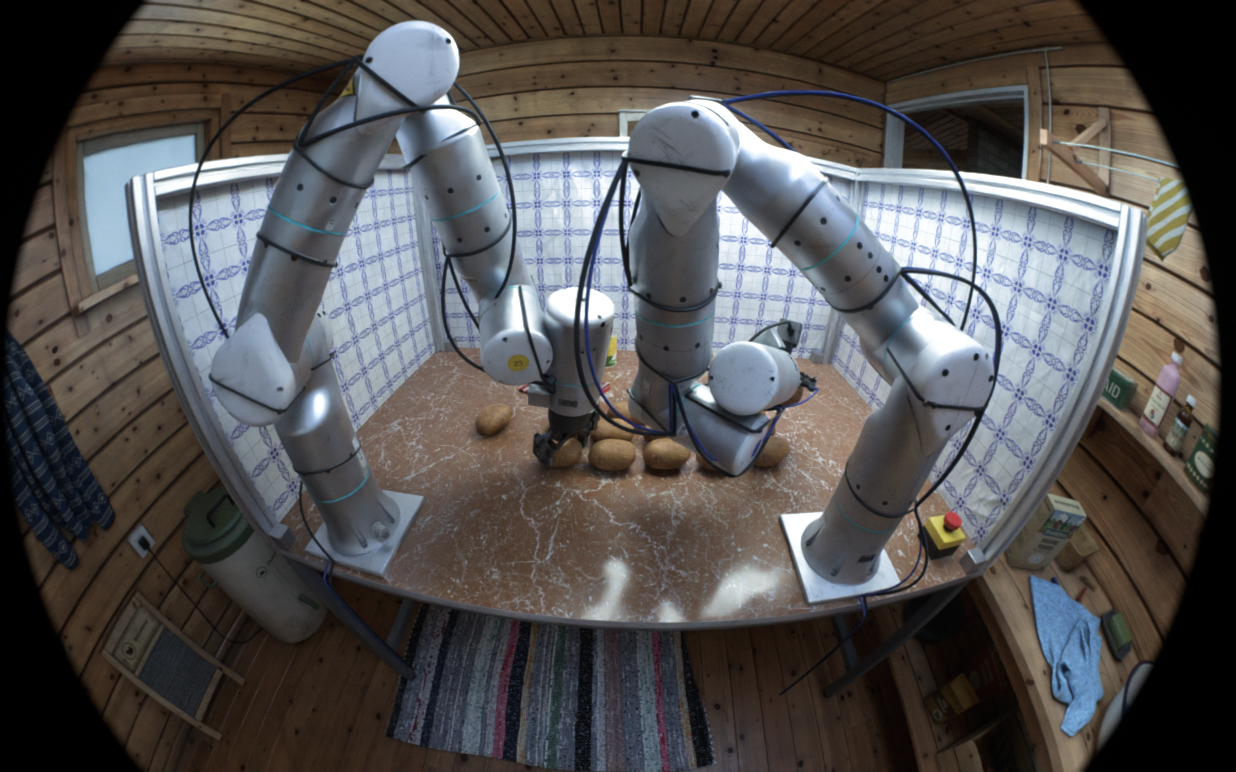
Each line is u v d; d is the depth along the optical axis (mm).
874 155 1406
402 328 1073
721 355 483
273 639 878
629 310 1236
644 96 1403
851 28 807
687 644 1106
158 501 621
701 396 539
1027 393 416
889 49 858
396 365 1053
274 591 802
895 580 475
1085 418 271
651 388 526
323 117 231
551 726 840
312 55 845
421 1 741
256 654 792
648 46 1269
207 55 421
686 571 557
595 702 921
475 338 1315
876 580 484
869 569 492
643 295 426
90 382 367
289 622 846
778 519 643
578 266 1171
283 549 510
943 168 2432
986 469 512
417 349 1176
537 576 546
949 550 491
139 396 575
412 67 236
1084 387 269
